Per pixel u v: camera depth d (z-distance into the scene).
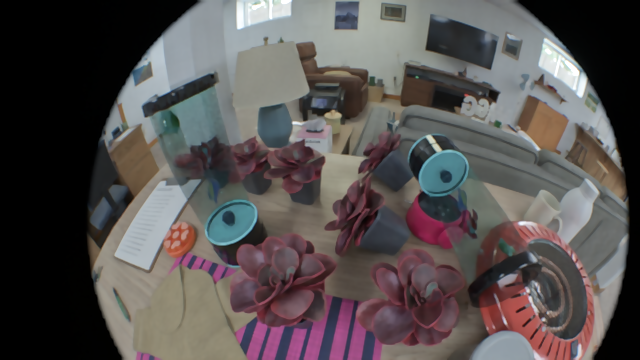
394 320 0.217
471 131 0.591
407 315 0.224
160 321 0.233
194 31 0.323
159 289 0.262
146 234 0.346
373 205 0.322
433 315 0.197
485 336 0.275
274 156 0.360
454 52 2.247
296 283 0.218
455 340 0.275
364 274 0.347
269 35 2.601
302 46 1.932
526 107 2.675
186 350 0.218
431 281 0.233
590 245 0.690
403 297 0.229
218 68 0.526
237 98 0.573
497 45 2.107
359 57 2.881
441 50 2.280
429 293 0.230
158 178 0.496
